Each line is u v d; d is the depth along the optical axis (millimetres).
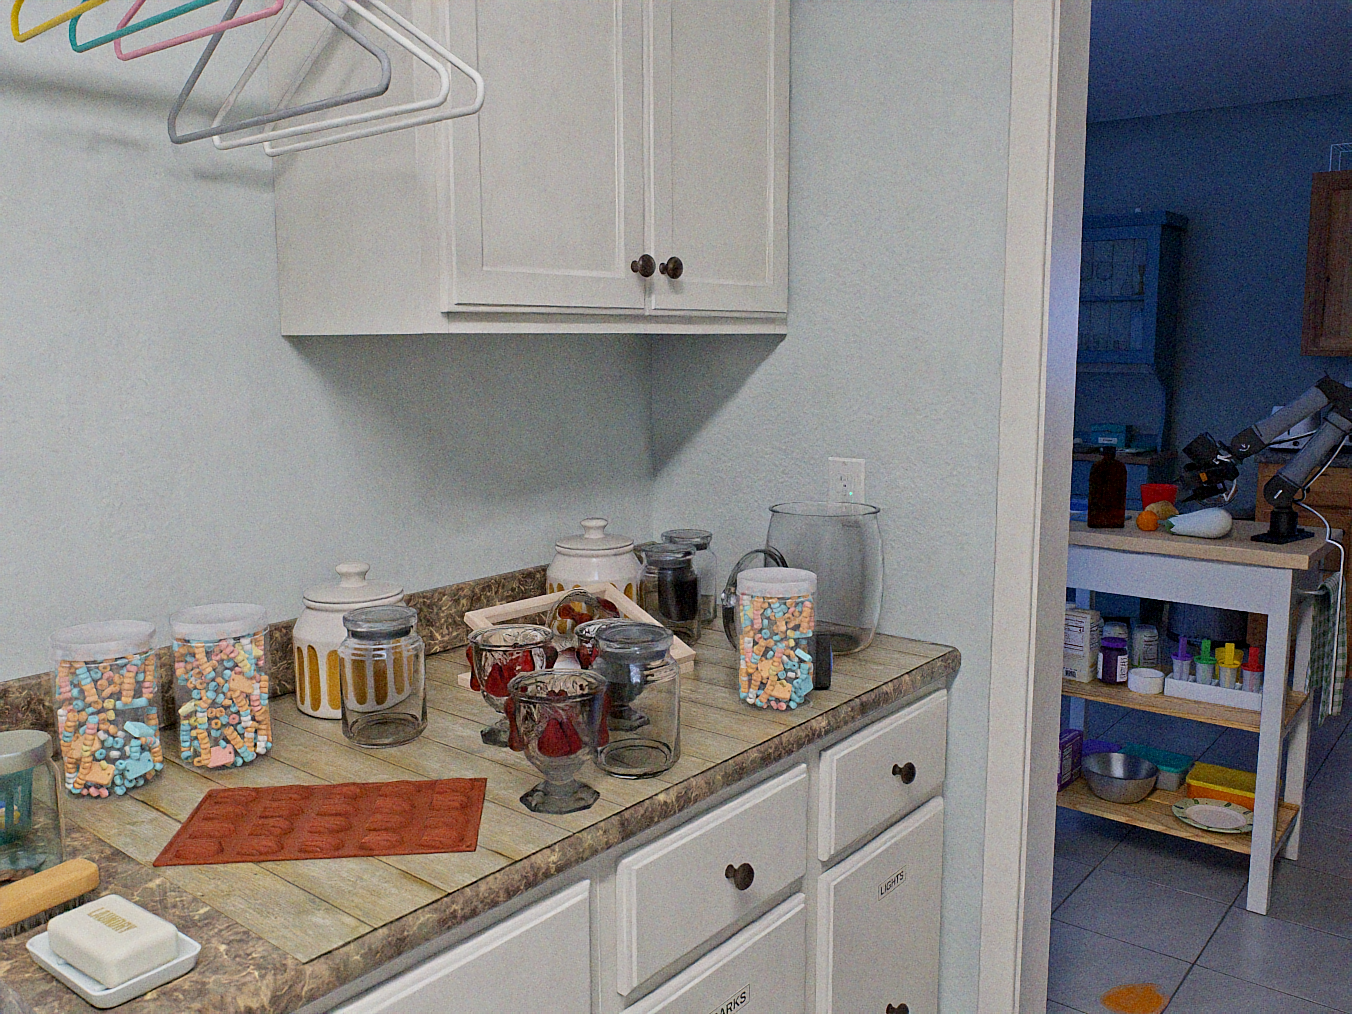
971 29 1635
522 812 1146
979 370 1687
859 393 1821
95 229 1303
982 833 1770
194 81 1234
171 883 998
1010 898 1736
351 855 1045
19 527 1266
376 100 1317
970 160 1659
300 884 994
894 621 1828
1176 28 3824
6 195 1226
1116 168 5462
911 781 1601
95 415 1321
